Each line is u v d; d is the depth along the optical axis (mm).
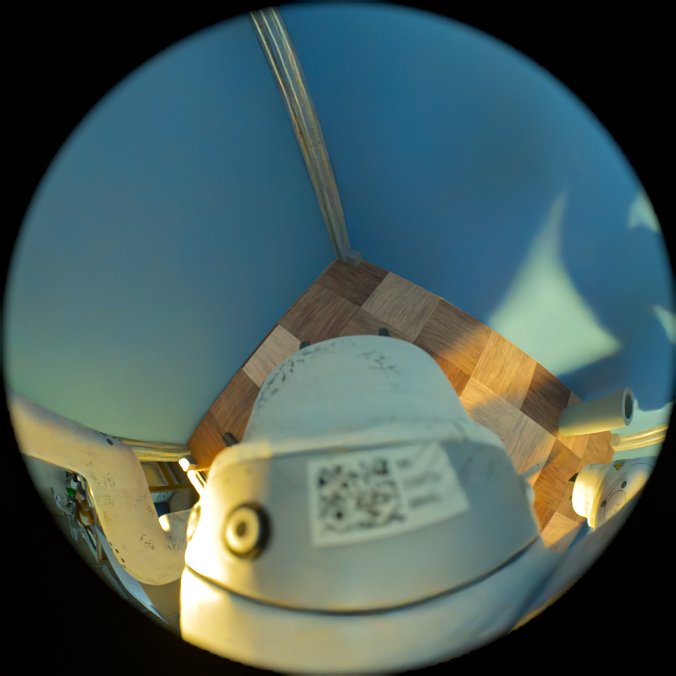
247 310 374
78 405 134
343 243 442
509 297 273
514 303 272
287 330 448
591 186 57
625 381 116
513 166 121
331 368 60
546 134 59
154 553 67
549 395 281
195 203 194
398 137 182
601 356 161
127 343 201
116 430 211
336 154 260
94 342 150
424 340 383
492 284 282
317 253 441
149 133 83
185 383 326
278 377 67
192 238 220
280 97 159
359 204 338
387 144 200
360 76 114
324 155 263
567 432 221
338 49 76
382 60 81
